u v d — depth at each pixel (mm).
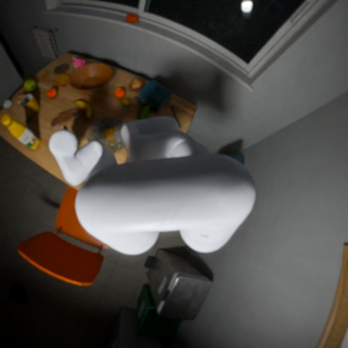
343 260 206
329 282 216
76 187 519
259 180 906
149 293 897
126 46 728
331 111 447
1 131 418
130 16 509
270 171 833
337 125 404
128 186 113
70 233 675
